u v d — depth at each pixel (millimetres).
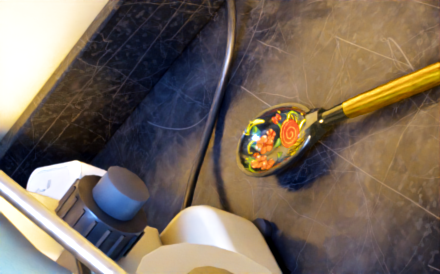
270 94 700
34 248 105
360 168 610
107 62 791
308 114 635
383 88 593
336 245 605
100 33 770
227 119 729
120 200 577
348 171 617
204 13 780
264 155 673
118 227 579
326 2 684
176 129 775
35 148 834
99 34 771
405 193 576
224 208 699
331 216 616
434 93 583
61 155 845
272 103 695
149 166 788
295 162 643
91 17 782
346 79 644
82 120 825
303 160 652
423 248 553
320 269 609
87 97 810
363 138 616
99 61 788
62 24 781
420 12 612
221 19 775
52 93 799
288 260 633
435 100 580
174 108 787
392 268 566
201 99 762
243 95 723
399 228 571
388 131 601
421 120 584
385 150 598
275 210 658
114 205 579
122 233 579
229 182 704
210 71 765
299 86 678
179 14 775
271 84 702
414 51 606
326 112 623
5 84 807
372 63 630
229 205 696
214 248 170
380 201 589
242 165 670
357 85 635
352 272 588
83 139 839
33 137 825
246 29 746
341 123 635
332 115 619
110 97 815
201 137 747
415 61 602
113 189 576
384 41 628
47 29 781
